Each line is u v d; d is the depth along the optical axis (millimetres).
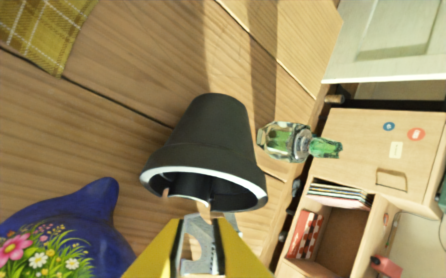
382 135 1384
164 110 248
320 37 393
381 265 1328
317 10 378
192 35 254
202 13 258
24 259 128
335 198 1469
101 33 203
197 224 277
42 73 183
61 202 195
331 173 1510
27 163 186
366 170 1377
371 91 2018
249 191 235
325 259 1771
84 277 125
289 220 1750
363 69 1386
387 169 1306
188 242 290
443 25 1185
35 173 190
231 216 308
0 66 169
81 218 171
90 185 212
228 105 219
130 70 222
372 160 1374
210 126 197
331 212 1858
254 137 333
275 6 321
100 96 211
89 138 209
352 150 1471
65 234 146
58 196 201
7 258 131
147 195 249
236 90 302
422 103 1511
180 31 246
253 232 361
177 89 253
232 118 210
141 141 237
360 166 1407
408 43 1279
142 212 249
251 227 357
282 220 1697
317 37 388
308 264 1651
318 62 400
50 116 190
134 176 238
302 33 364
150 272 56
